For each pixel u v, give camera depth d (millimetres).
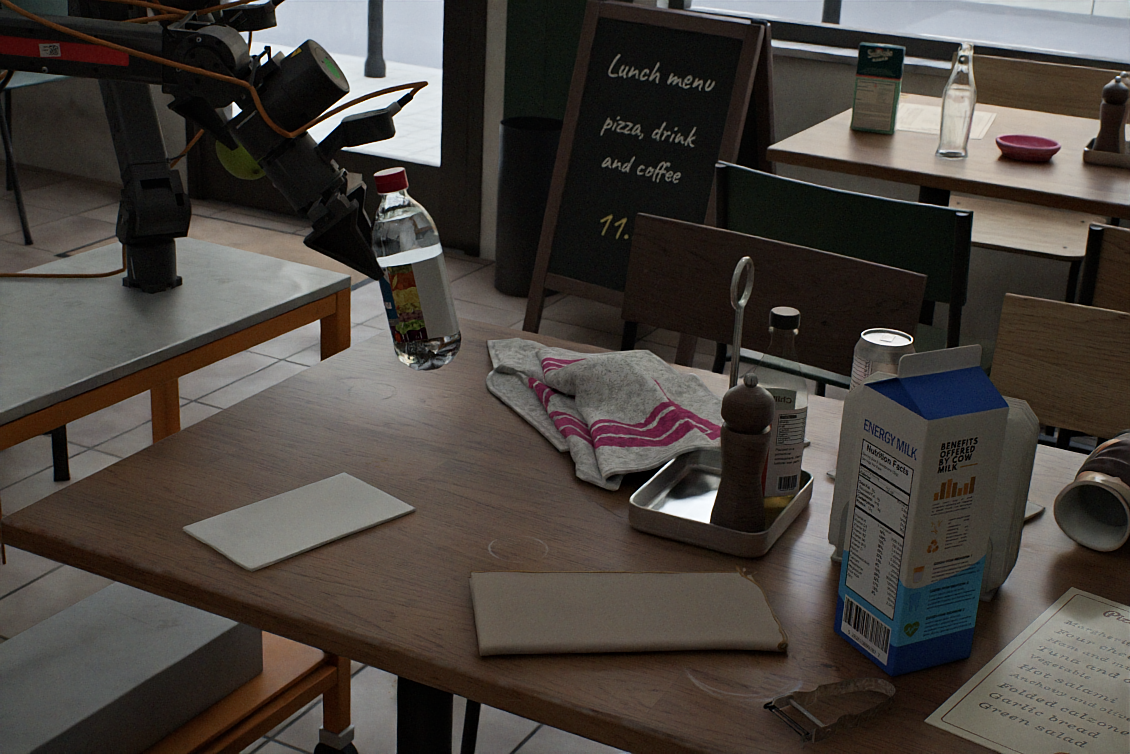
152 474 1614
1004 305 2136
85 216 5163
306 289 2073
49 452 3459
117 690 2026
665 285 2424
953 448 1256
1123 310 2534
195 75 1495
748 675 1310
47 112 5626
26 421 1692
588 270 4071
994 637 1387
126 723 2035
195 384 3864
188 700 2135
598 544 1516
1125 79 3145
